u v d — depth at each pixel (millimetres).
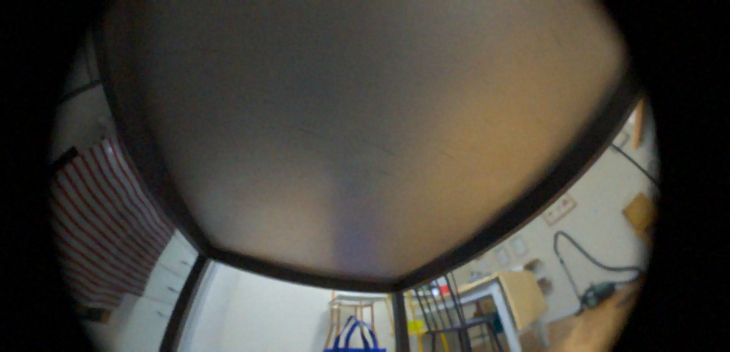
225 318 1030
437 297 1286
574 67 104
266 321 1177
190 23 102
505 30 108
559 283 1161
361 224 352
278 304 1337
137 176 231
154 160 209
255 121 197
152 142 195
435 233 384
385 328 1506
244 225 378
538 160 223
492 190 280
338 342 693
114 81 86
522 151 214
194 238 390
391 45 140
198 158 235
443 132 205
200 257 467
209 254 493
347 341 823
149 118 171
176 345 246
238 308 1147
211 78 152
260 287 1378
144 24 79
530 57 119
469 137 207
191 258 631
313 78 165
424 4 108
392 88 171
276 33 129
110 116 135
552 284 1248
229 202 316
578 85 117
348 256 473
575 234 1167
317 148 227
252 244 454
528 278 928
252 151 229
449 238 407
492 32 114
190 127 194
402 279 666
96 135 127
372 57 149
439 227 365
